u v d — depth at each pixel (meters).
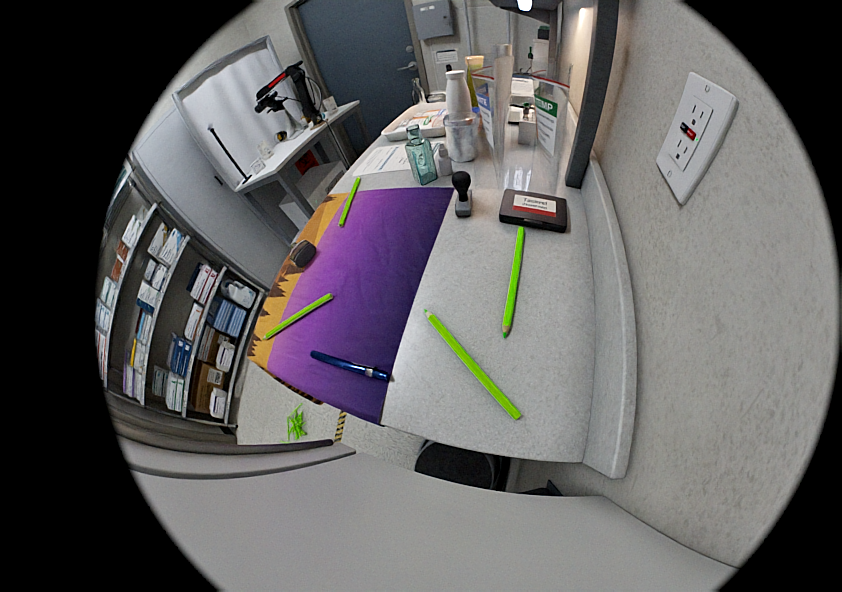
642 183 0.181
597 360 0.235
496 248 0.321
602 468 0.154
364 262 0.334
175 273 0.657
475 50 0.832
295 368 0.270
